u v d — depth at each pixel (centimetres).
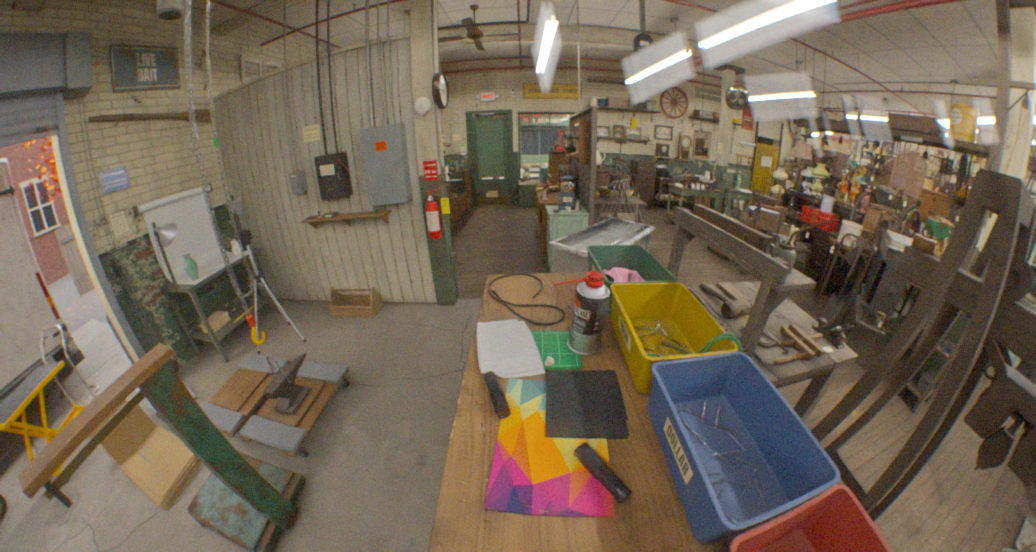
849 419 109.8
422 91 192.4
